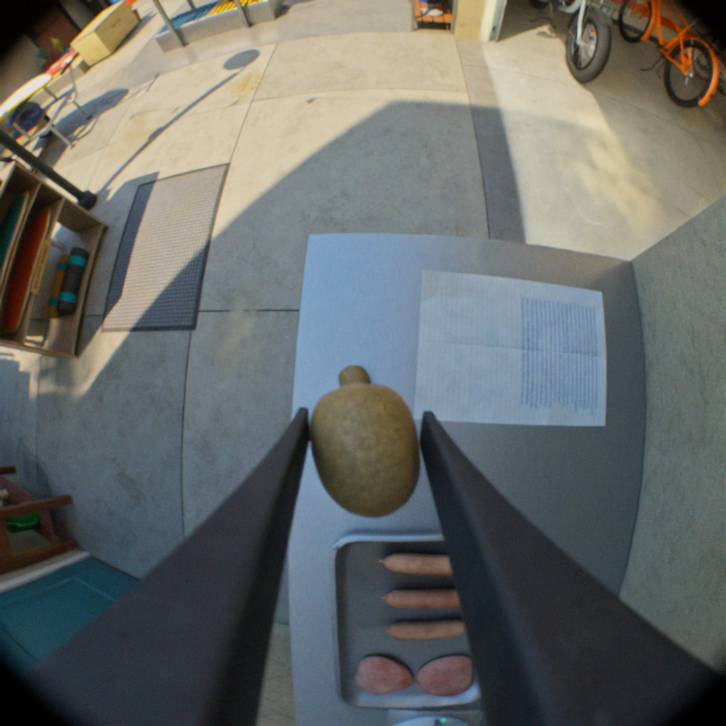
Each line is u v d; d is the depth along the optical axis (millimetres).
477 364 433
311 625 396
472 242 457
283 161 1513
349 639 386
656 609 269
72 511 1343
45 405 1450
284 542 71
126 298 1475
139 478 1339
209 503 1300
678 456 318
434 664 362
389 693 350
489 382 429
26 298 1055
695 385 300
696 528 251
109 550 1297
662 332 373
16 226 911
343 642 379
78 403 1426
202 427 1349
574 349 425
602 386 414
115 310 1472
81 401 1425
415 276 456
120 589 1112
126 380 1414
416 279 455
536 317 435
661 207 1333
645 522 359
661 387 373
